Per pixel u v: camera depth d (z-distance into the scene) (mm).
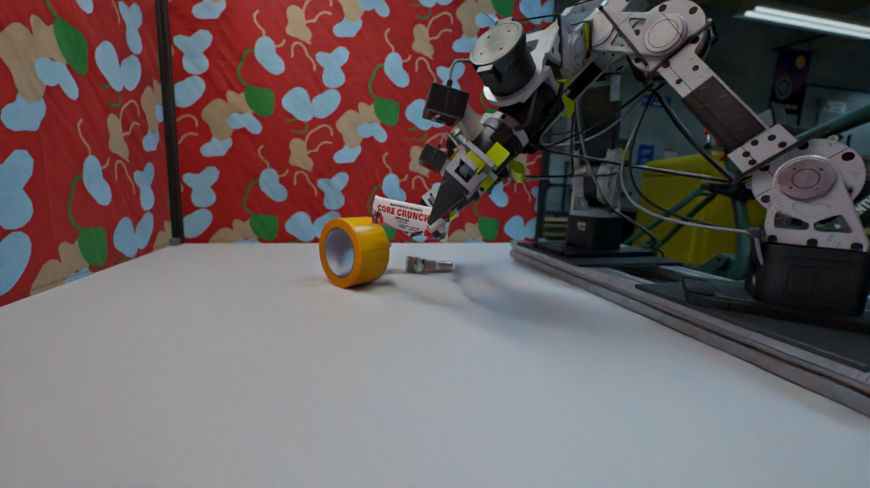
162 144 835
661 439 249
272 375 311
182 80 852
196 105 867
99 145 622
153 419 250
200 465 211
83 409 257
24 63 477
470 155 395
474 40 997
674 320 450
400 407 273
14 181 462
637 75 483
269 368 323
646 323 470
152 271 632
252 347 362
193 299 496
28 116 483
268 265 709
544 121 444
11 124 458
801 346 310
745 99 3942
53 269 524
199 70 857
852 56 4178
